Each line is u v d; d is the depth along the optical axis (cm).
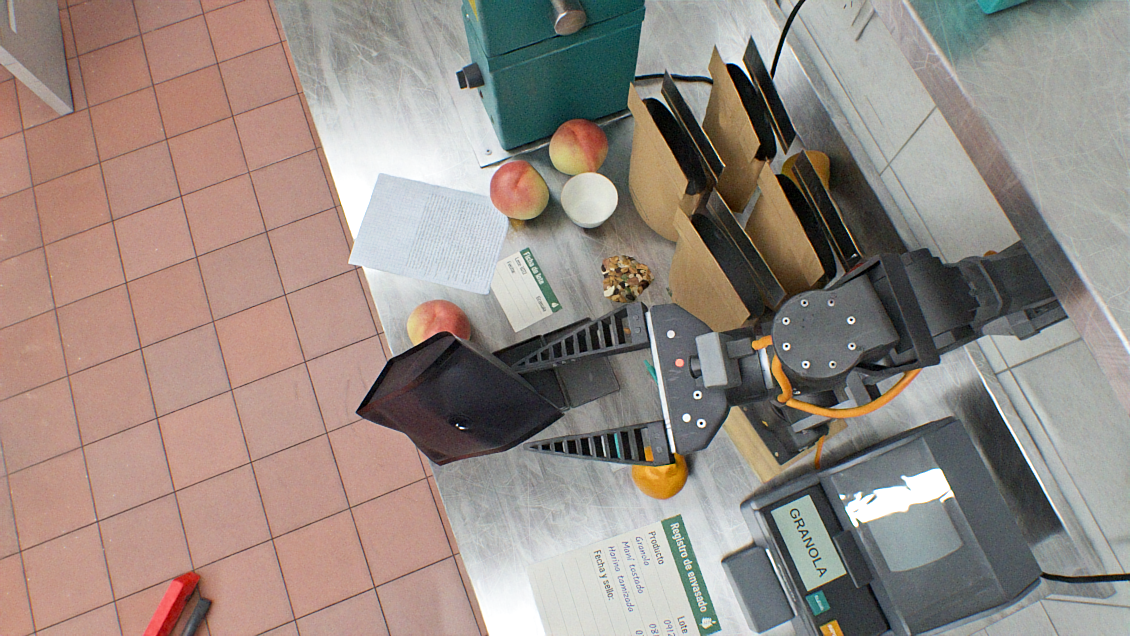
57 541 175.8
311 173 206.4
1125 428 73.2
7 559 174.4
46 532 176.4
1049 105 44.2
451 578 174.2
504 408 56.1
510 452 96.2
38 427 184.2
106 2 224.4
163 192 204.5
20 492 179.3
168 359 189.9
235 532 177.0
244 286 196.1
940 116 82.9
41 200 203.6
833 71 100.0
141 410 185.8
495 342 100.6
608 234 105.6
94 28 221.4
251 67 217.1
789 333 46.9
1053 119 43.9
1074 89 44.6
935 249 93.0
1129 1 46.7
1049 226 42.0
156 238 200.2
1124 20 46.3
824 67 101.7
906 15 46.9
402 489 180.4
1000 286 55.8
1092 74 45.0
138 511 178.2
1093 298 40.7
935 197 89.2
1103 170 42.9
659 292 103.0
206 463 181.9
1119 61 45.3
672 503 94.3
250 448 183.1
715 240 91.3
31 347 190.6
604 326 58.9
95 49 219.0
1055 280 43.0
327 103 111.9
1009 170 43.4
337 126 110.7
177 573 173.9
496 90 94.1
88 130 210.5
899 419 97.7
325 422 185.2
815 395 81.6
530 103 99.8
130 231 200.8
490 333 101.0
